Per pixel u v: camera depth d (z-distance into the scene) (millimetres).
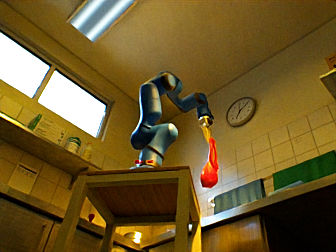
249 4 2499
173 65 2979
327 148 1929
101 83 3066
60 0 2567
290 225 1361
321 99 2173
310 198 1187
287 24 2608
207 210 2355
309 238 1446
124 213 1418
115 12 2546
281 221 1339
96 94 3014
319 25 2600
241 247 1256
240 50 2816
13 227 1291
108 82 3155
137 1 2463
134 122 3180
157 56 2914
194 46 2811
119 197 1311
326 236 1418
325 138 1978
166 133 1460
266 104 2541
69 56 2896
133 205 1357
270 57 2854
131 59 2957
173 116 3502
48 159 2192
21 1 2597
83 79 2920
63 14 2658
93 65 3037
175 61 2944
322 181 1138
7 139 2048
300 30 2641
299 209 1254
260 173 2188
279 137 2248
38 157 2180
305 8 2499
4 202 1307
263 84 2711
